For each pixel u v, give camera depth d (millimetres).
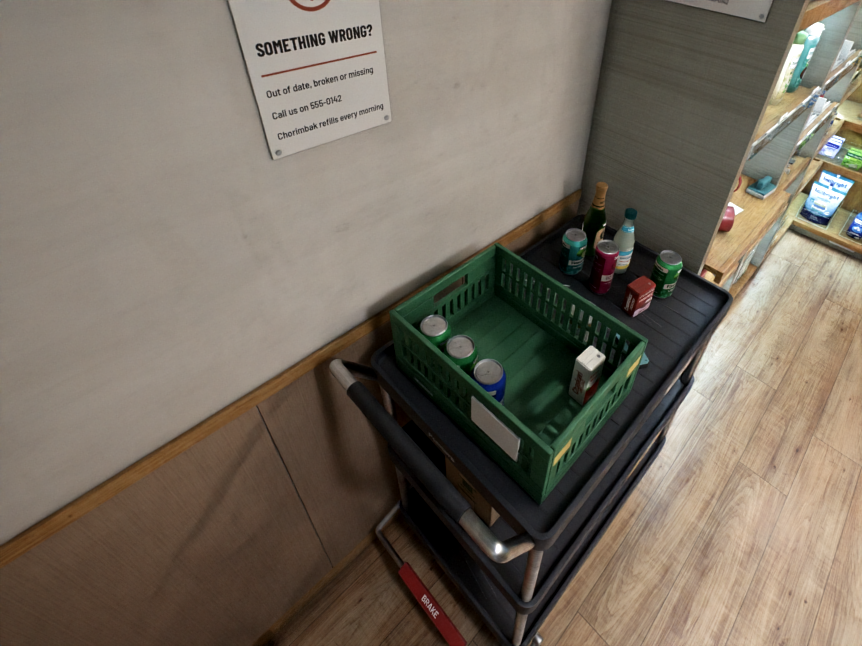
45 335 588
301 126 711
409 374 972
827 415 1983
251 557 1082
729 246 1416
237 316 780
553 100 1181
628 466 1217
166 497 828
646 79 1197
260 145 683
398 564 1356
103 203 572
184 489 850
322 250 850
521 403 942
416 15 780
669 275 1170
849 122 2558
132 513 791
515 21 958
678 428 1893
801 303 2513
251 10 594
